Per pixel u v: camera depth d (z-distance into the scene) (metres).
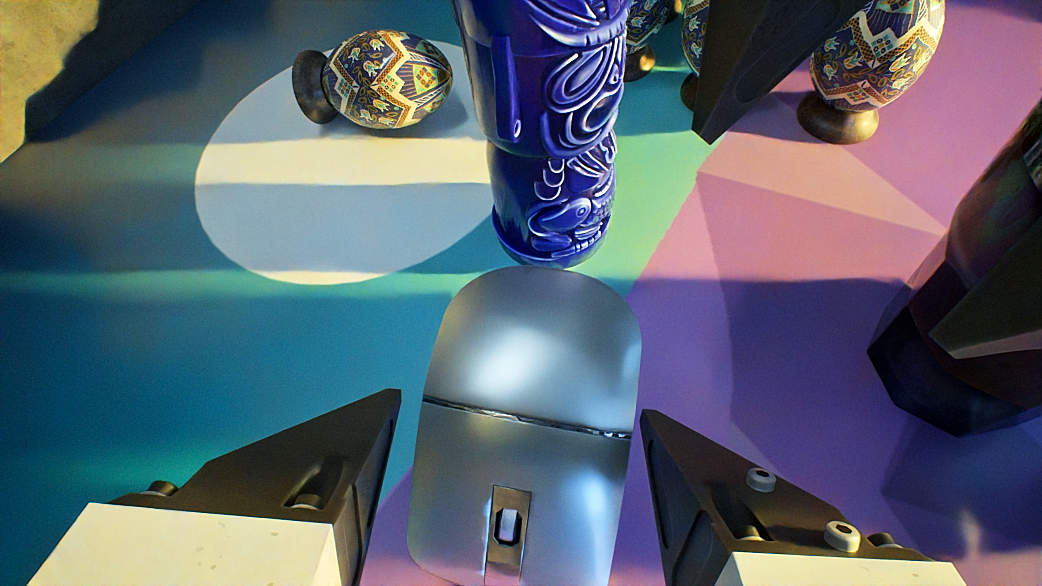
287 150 0.362
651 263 0.290
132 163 0.371
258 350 0.285
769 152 0.323
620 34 0.193
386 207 0.328
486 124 0.223
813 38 0.129
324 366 0.276
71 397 0.280
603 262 0.293
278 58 0.418
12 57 0.370
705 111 0.136
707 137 0.138
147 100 0.407
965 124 0.321
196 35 0.447
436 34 0.414
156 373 0.283
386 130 0.363
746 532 0.105
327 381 0.272
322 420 0.135
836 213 0.296
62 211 0.353
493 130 0.221
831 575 0.094
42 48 0.384
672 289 0.281
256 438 0.260
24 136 0.394
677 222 0.303
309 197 0.338
